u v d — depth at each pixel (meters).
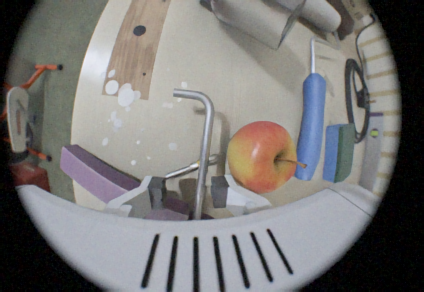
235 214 0.067
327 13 0.126
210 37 0.130
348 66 0.188
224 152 0.126
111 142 0.107
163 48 0.120
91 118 0.104
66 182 0.697
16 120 0.396
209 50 0.129
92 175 0.080
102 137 0.105
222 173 0.124
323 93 0.116
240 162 0.083
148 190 0.068
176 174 0.110
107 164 0.104
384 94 0.176
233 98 0.131
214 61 0.129
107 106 0.108
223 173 0.125
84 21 0.782
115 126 0.108
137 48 0.115
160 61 0.119
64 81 0.742
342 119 0.173
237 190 0.069
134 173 0.109
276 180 0.075
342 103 0.176
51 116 0.703
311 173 0.114
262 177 0.074
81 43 0.779
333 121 0.165
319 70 0.163
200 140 0.122
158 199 0.070
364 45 0.227
